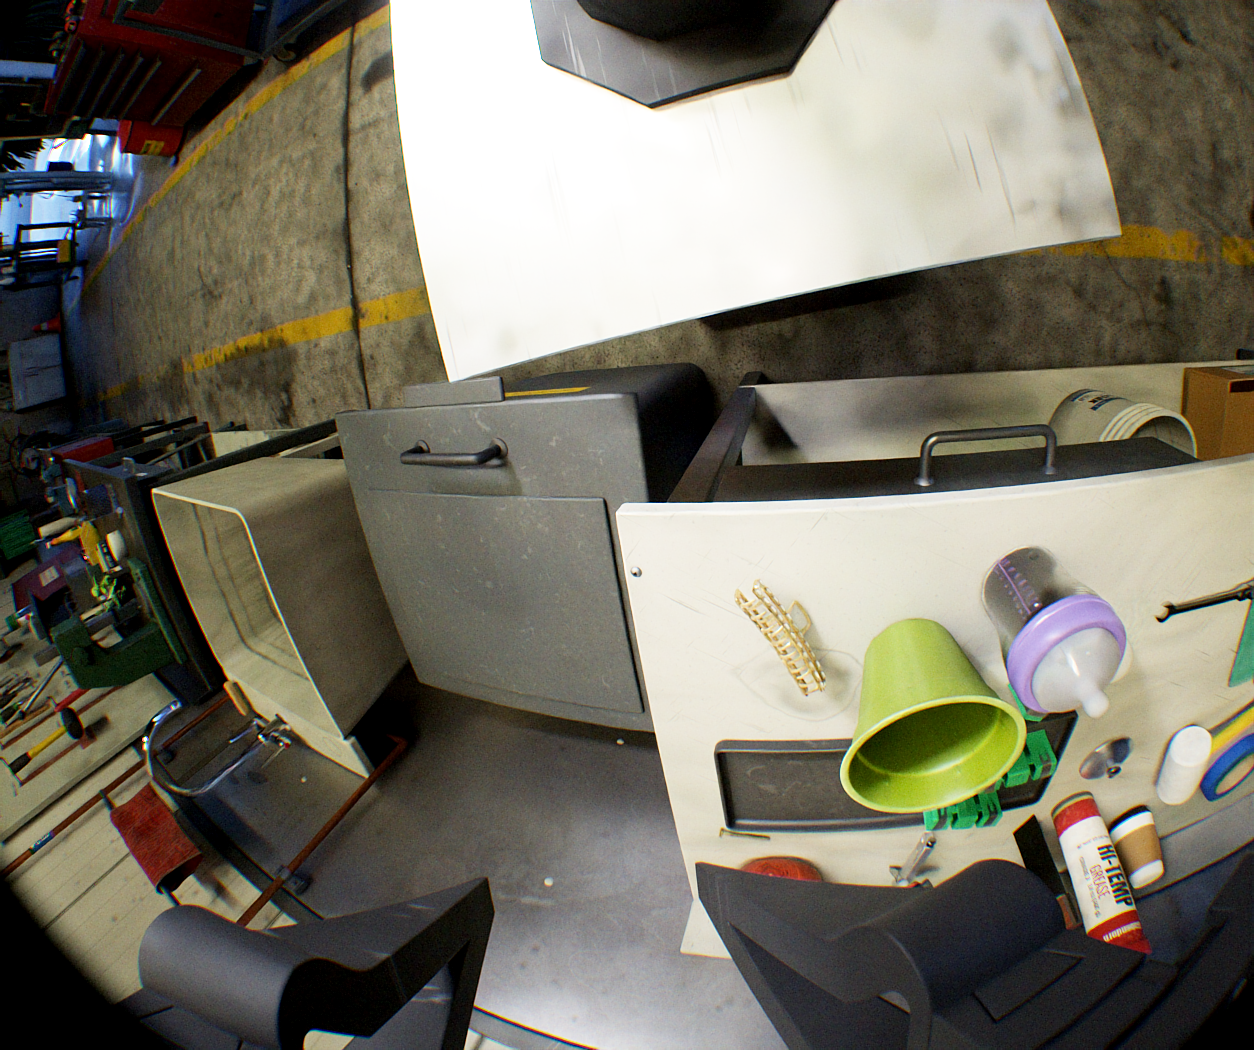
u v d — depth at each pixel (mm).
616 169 280
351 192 1370
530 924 435
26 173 1079
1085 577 288
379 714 872
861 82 238
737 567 345
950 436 370
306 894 378
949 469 403
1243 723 234
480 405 624
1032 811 340
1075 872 242
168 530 716
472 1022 249
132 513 685
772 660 356
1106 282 961
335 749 675
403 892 448
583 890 506
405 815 610
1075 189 221
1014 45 209
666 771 411
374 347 1462
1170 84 764
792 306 1164
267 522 603
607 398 583
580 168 284
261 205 1487
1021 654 216
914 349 1120
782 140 256
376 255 1391
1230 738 237
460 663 740
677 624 367
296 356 1570
